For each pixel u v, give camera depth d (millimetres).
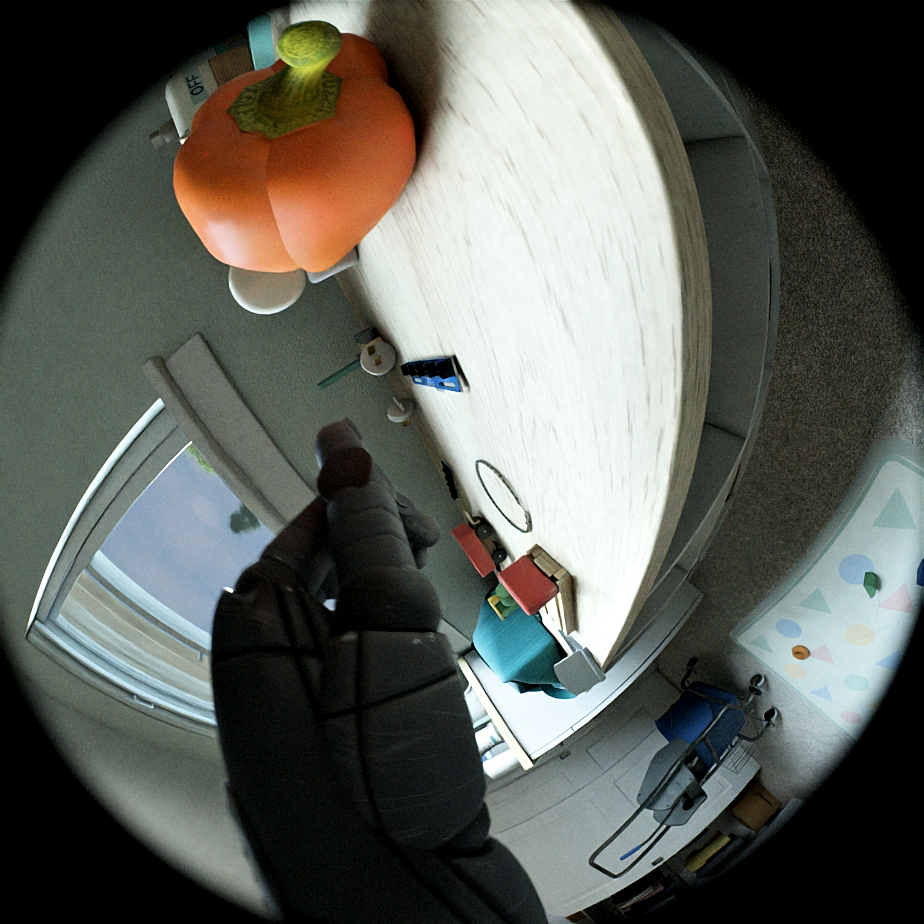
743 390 188
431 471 489
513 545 281
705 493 199
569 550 150
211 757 586
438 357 158
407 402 296
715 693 605
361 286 206
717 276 149
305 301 290
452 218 68
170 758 415
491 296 81
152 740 375
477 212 58
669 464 57
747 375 176
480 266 75
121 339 173
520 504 178
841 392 154
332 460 58
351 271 204
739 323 156
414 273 114
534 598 168
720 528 577
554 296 60
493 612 501
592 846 497
